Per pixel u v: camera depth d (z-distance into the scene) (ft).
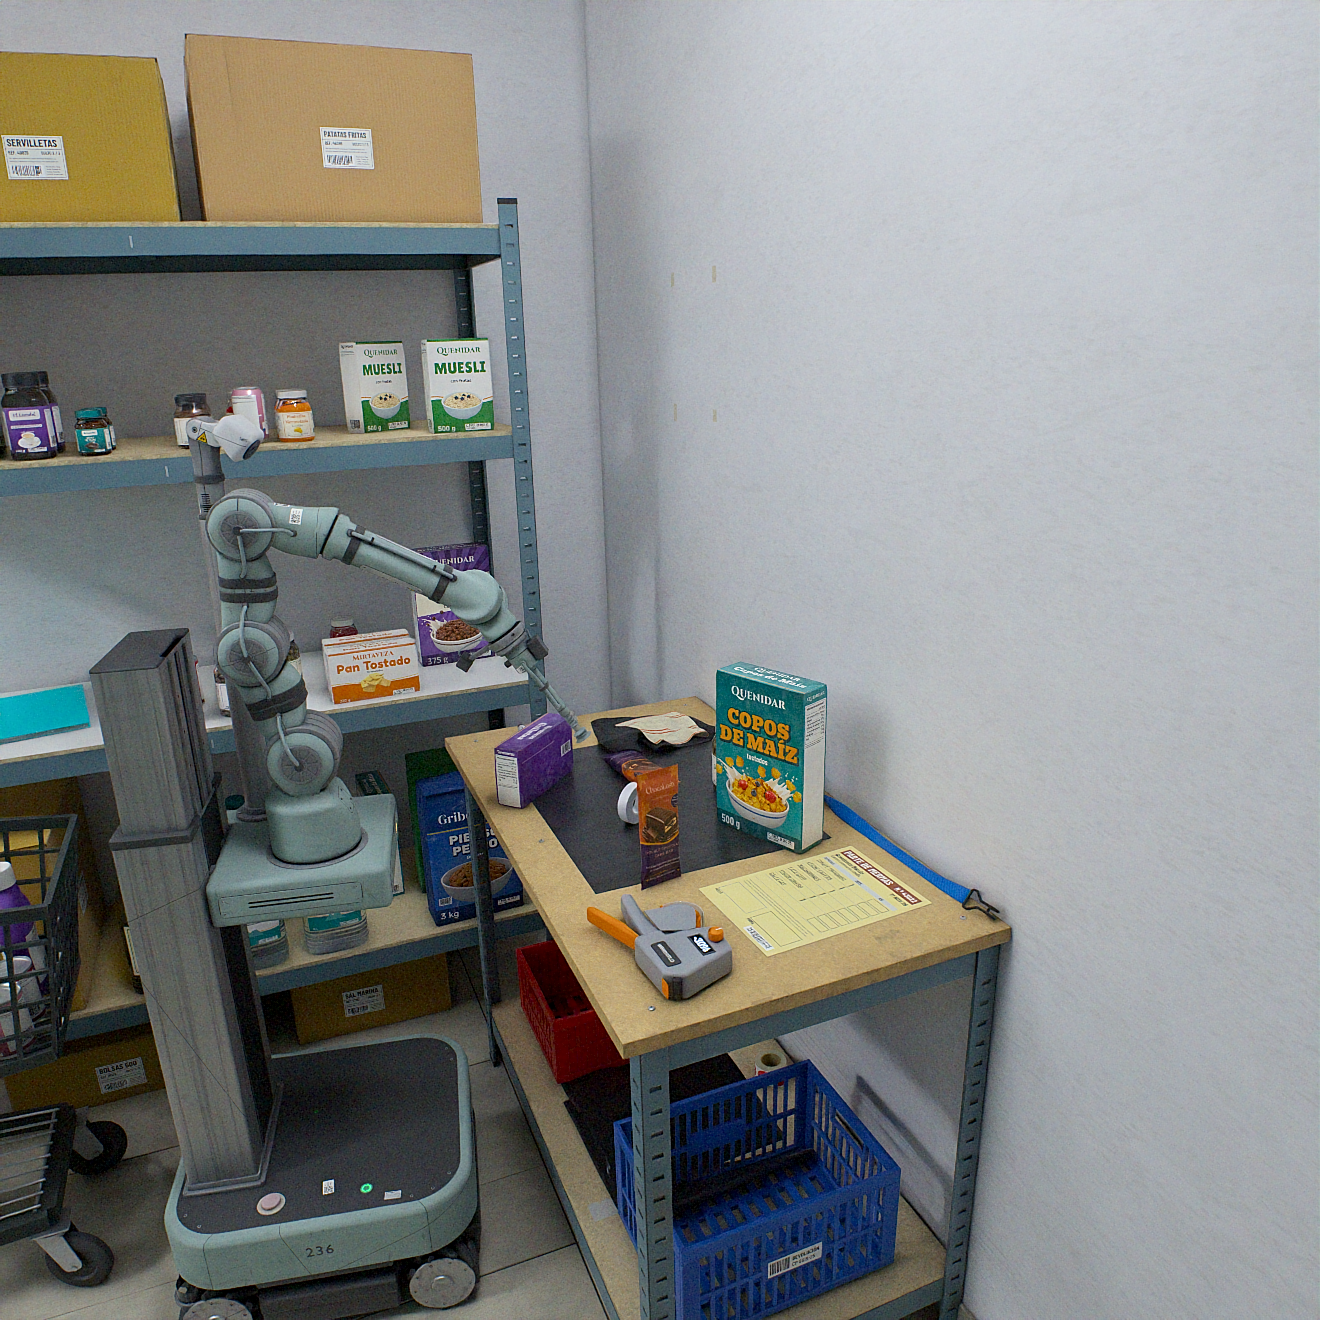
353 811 5.679
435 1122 6.311
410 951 8.108
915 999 5.723
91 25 6.993
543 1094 7.006
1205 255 3.386
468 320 8.494
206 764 5.612
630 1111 6.660
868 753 5.833
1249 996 3.633
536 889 5.268
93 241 5.961
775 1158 6.254
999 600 4.614
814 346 5.755
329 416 8.368
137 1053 7.666
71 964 6.279
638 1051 4.132
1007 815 4.768
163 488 8.020
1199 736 3.694
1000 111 4.159
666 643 8.524
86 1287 6.115
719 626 7.491
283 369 8.130
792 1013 4.527
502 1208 6.697
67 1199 6.780
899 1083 6.008
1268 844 3.482
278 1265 5.572
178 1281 5.683
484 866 7.655
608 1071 7.143
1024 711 4.561
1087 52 3.703
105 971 7.705
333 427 8.047
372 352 7.305
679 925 4.657
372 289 8.227
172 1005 5.407
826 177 5.399
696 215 6.892
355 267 8.021
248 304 7.899
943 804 5.228
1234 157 3.230
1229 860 3.642
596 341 9.079
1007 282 4.275
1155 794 3.924
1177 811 3.834
